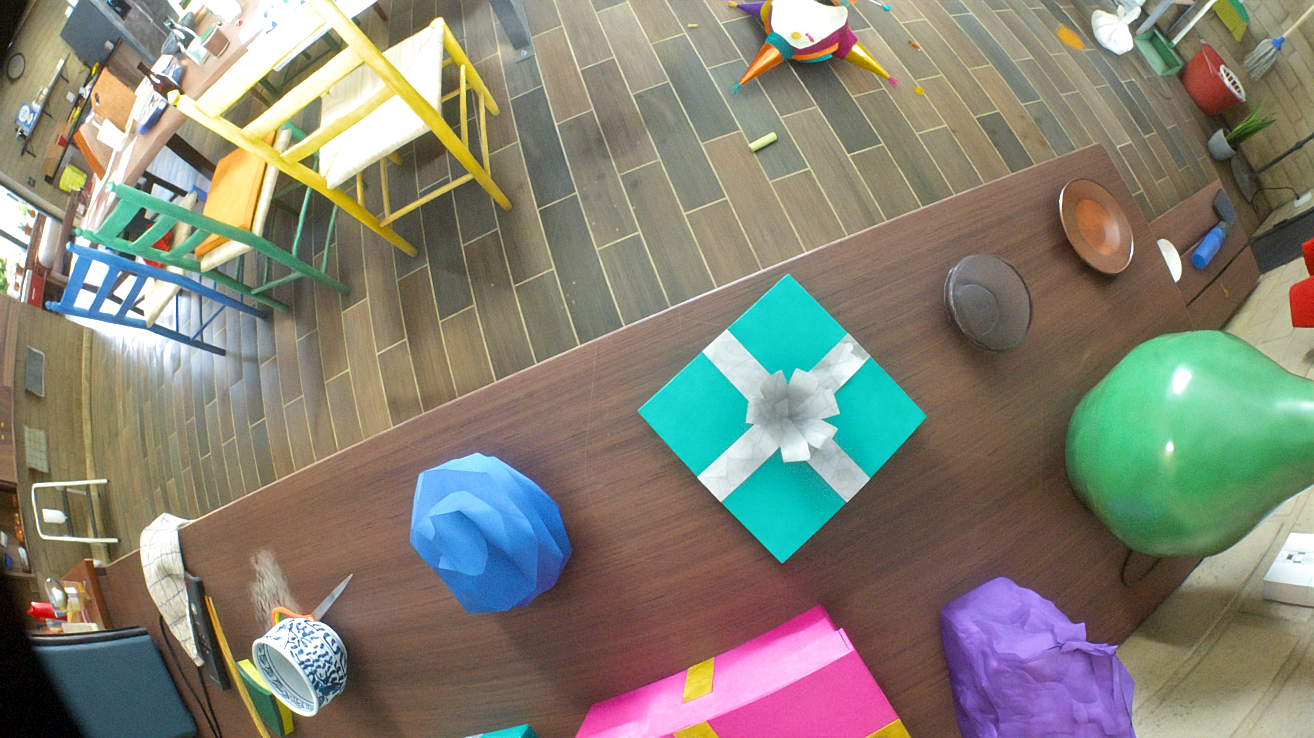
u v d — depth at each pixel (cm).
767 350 30.7
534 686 27.6
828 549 30.5
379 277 126.0
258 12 64.2
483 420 32.6
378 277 126.0
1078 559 29.5
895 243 35.8
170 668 20.3
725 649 28.8
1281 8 75.1
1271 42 90.6
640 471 31.9
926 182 132.6
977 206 36.7
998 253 35.7
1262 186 139.5
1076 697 16.7
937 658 28.2
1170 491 18.3
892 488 31.5
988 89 142.6
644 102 139.1
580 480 31.7
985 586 29.1
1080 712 16.0
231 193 81.1
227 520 29.0
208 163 127.4
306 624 23.9
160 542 25.2
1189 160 140.2
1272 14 83.3
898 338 34.0
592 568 30.2
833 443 29.2
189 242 63.8
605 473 31.8
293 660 19.5
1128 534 21.9
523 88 141.7
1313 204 87.0
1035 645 20.1
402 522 30.5
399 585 29.1
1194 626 21.8
